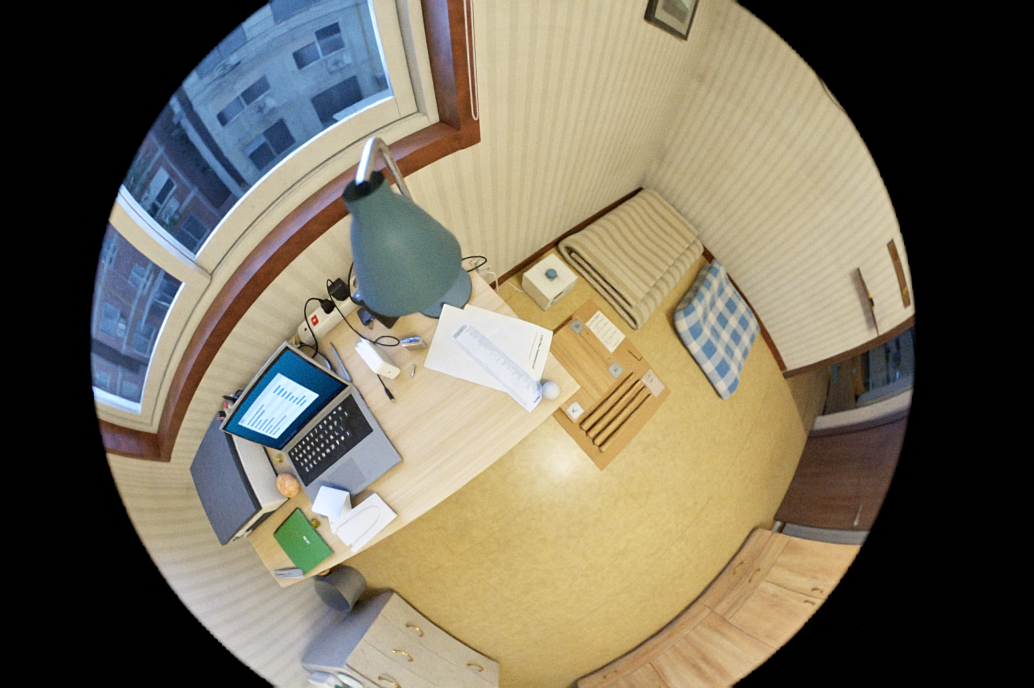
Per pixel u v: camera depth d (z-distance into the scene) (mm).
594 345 1248
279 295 462
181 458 310
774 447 1080
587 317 1341
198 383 336
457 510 1068
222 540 230
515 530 1039
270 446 414
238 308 368
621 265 1300
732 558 844
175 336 267
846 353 532
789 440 1077
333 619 557
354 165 435
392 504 453
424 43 250
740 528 924
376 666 288
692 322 1185
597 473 1120
